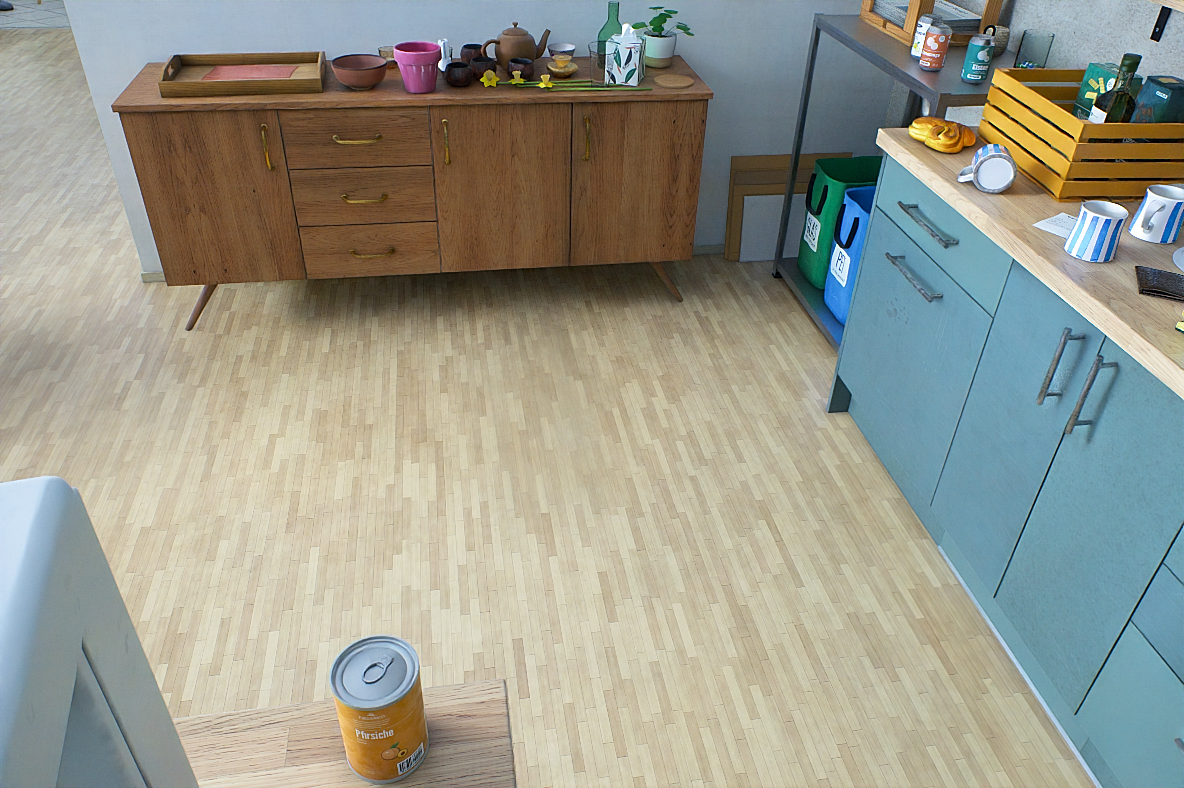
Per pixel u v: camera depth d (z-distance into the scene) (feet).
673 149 9.599
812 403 9.271
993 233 5.946
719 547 7.517
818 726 6.138
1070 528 5.596
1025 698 6.377
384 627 6.719
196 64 9.368
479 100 8.910
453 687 2.820
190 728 2.674
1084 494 5.447
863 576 7.296
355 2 9.541
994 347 6.245
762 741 6.030
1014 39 8.736
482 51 9.445
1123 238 5.755
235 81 8.629
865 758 5.950
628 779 5.774
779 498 8.046
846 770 5.874
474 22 9.860
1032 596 6.025
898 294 7.526
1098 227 5.346
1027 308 5.856
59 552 1.469
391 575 7.147
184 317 10.285
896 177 7.418
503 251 9.957
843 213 9.822
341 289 10.936
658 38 9.724
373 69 8.778
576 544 7.494
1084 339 5.349
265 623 6.715
